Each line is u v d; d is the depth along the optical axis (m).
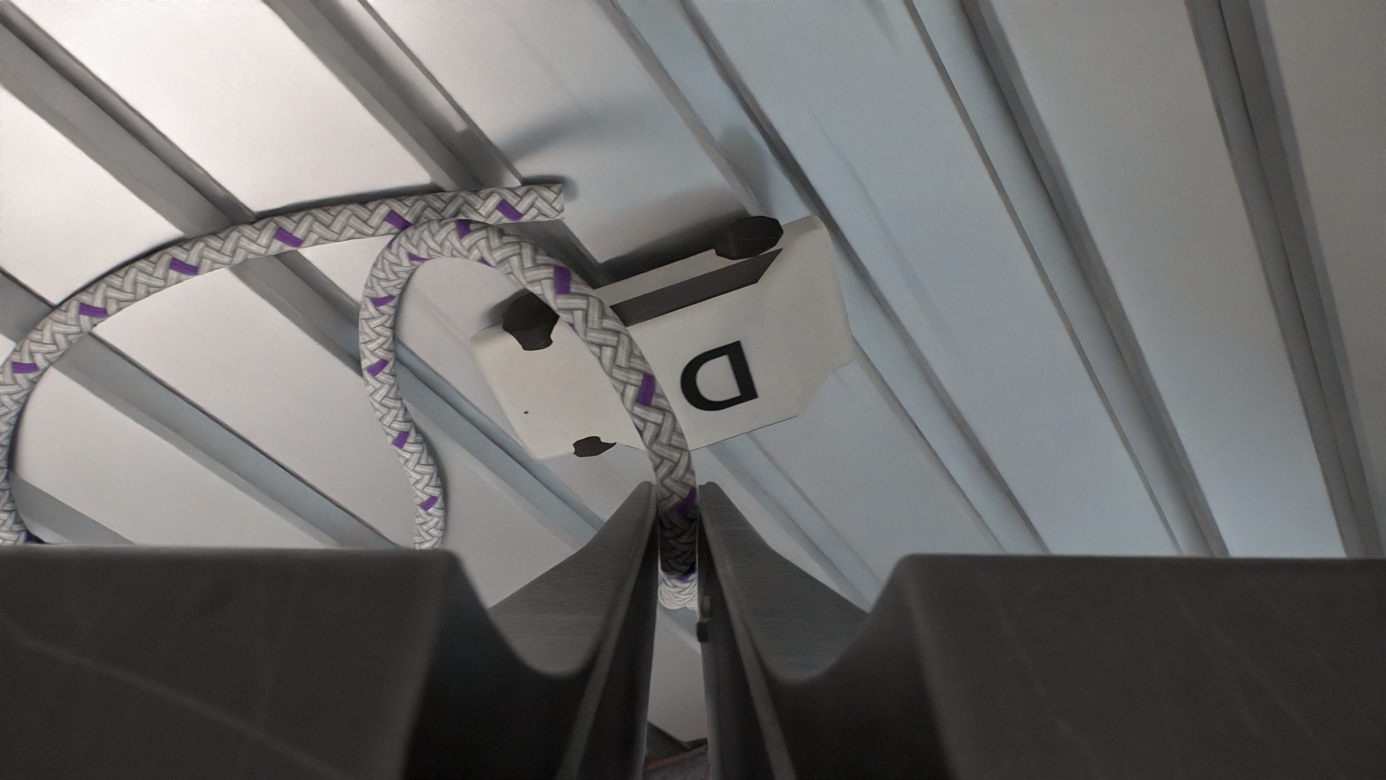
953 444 0.218
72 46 0.129
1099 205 0.168
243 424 0.172
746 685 0.073
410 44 0.135
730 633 0.085
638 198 0.155
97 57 0.130
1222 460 0.216
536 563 0.206
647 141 0.149
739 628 0.081
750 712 0.071
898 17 0.142
